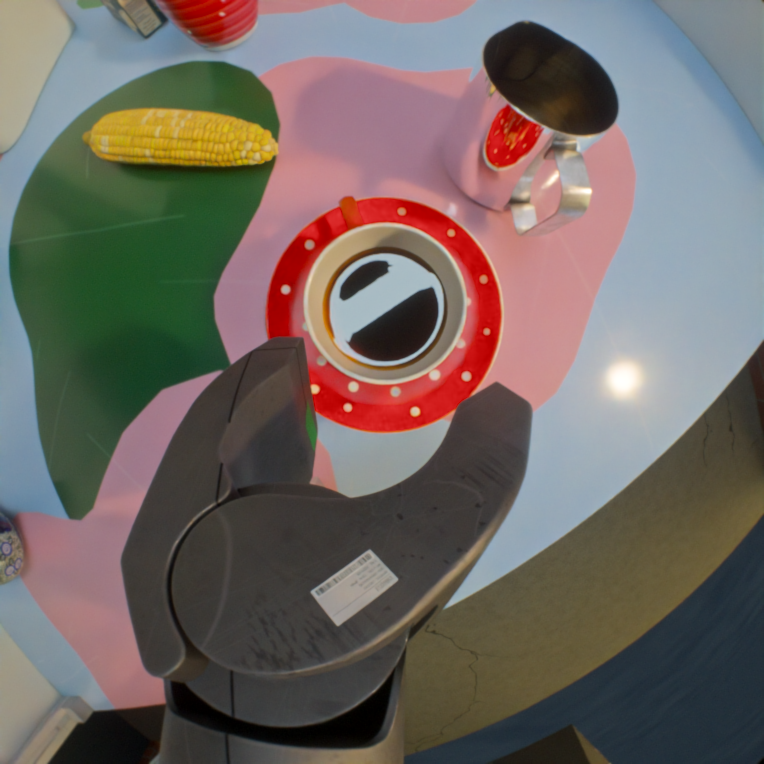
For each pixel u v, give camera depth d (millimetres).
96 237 249
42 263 251
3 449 271
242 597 64
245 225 248
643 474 1014
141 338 257
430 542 74
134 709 1191
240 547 72
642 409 257
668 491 1020
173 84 234
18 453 271
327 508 81
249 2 184
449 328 197
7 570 233
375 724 82
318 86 236
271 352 134
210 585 65
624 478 263
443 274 196
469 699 1117
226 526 76
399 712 64
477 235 247
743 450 1003
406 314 207
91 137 211
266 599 64
